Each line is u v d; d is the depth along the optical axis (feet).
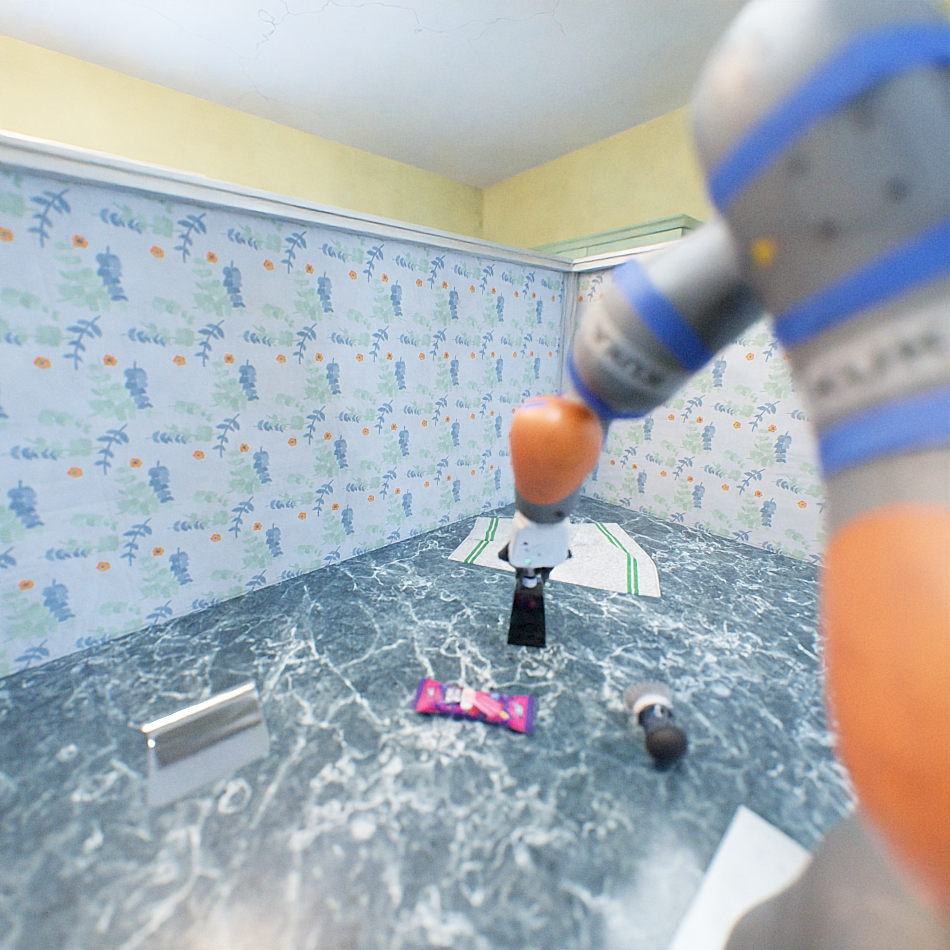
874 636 0.708
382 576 3.607
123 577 2.796
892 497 0.747
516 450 1.869
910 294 0.749
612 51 5.378
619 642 2.801
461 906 1.479
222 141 6.677
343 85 6.077
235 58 5.508
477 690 2.276
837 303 0.824
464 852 1.637
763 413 3.867
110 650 2.727
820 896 1.003
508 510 5.063
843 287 0.808
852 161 0.753
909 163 0.723
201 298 2.741
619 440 5.022
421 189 9.040
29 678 2.497
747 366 3.888
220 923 1.435
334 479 3.642
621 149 7.470
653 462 4.757
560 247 7.628
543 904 1.484
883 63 0.711
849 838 1.035
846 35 0.736
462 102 6.499
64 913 1.461
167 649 2.736
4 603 2.445
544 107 6.635
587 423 1.773
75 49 5.341
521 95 6.319
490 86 6.100
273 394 3.162
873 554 0.750
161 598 2.970
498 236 9.989
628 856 1.624
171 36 5.118
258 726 2.176
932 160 0.715
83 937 1.401
